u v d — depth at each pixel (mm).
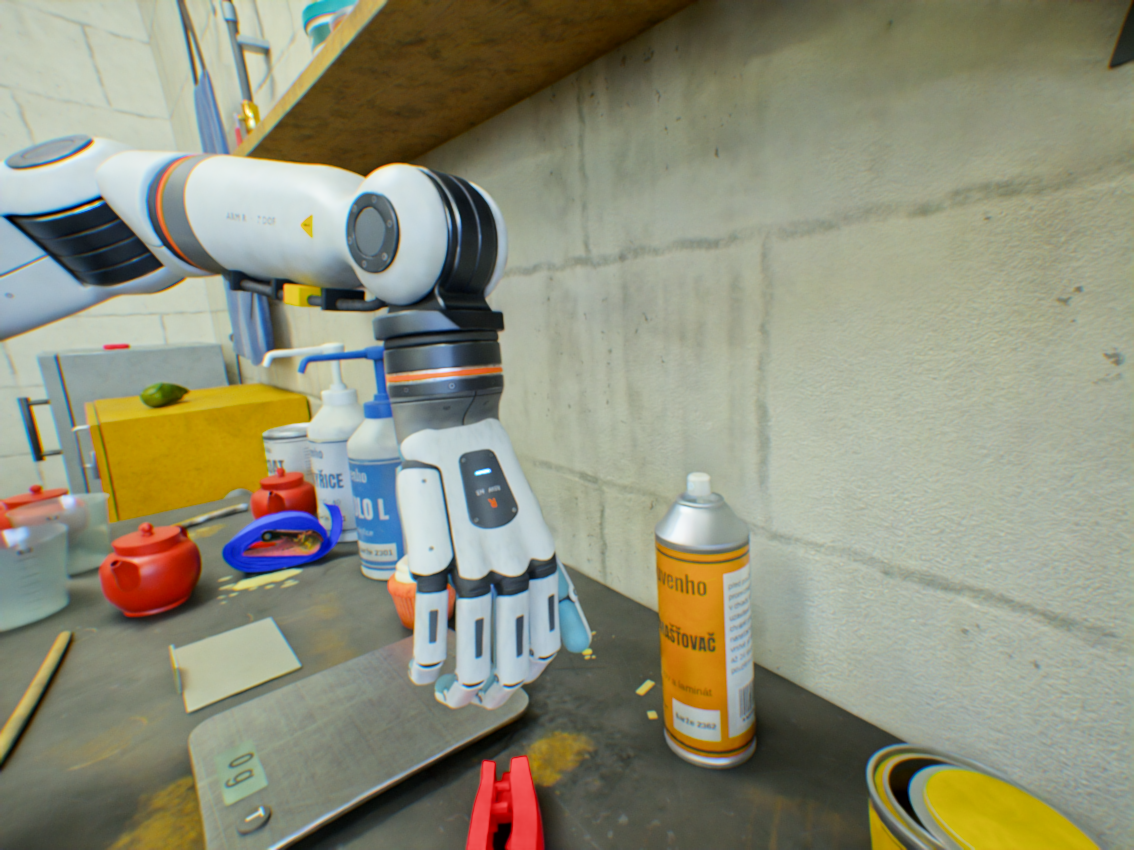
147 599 745
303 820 414
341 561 868
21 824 484
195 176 397
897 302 434
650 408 643
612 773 453
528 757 474
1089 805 410
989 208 387
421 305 318
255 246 370
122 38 2592
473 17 522
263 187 361
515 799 407
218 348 2285
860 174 441
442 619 303
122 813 470
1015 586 408
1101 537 374
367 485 772
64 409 2074
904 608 465
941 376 419
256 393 1847
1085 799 411
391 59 597
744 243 523
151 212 421
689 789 435
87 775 513
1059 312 370
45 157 447
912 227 420
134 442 1507
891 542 464
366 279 315
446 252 304
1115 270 352
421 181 297
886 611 476
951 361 414
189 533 1036
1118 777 397
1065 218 363
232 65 1744
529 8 513
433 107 739
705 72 530
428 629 301
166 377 2207
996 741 436
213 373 2285
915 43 407
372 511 778
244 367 2396
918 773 336
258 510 972
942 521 434
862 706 506
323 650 644
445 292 316
